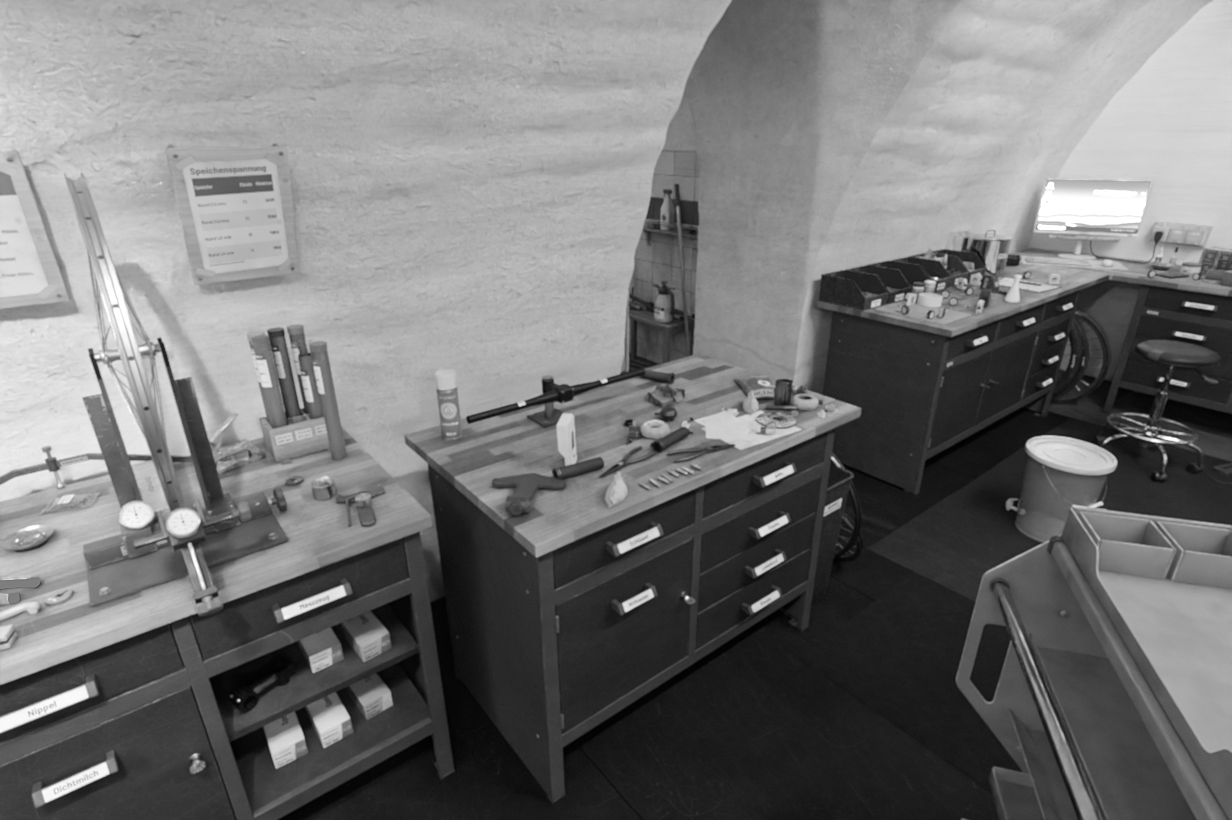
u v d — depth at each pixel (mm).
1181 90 3995
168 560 1324
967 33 2763
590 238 2325
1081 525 1105
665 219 4418
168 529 1100
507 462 1734
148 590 1256
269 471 1695
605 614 1644
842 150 3053
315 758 1627
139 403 1013
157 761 1313
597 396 2162
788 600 2214
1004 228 4508
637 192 2333
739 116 3400
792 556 2141
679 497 1684
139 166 1420
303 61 1458
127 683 1233
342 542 1400
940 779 1812
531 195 2080
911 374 3068
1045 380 3879
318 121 1572
